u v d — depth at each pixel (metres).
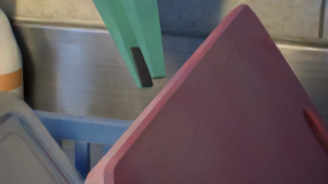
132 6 0.562
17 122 0.595
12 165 0.560
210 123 0.359
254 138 0.401
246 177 0.362
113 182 0.256
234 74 0.429
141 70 0.571
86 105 0.827
